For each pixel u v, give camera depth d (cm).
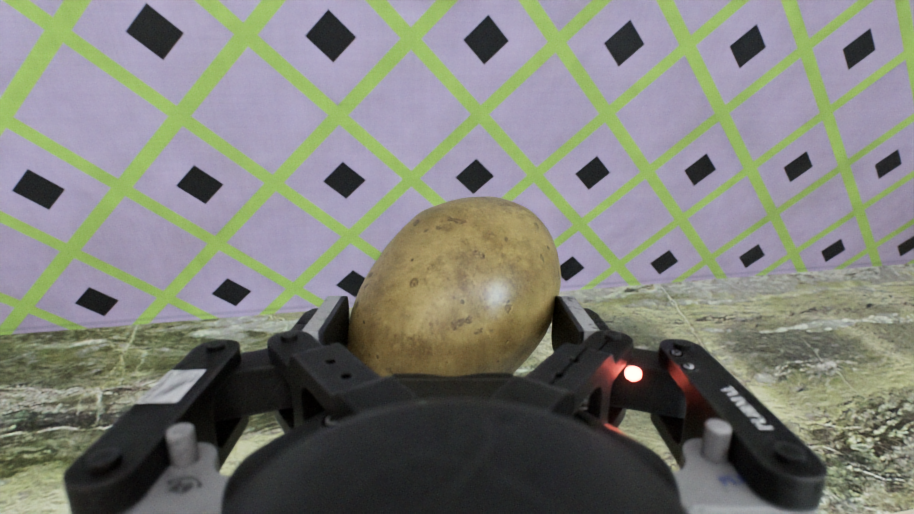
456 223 16.9
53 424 42.8
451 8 40.1
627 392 13.8
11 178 41.6
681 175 54.9
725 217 60.0
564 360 11.6
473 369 16.1
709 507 8.8
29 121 39.2
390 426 5.6
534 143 49.0
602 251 59.6
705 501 8.9
